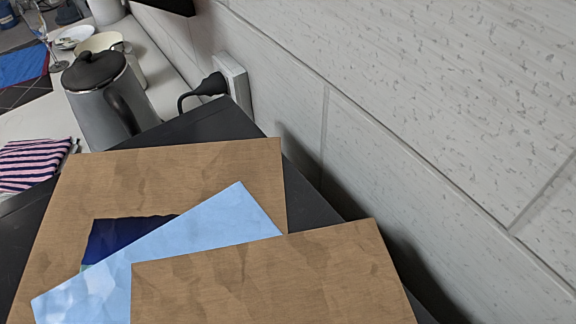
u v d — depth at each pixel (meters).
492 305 0.260
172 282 0.252
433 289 0.329
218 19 0.484
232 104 0.388
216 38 0.529
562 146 0.159
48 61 0.980
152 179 0.321
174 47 0.813
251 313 0.236
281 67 0.390
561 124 0.154
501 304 0.250
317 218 0.289
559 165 0.164
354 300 0.241
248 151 0.339
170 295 0.246
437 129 0.233
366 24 0.243
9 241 0.280
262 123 0.531
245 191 0.306
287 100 0.418
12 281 0.255
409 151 0.270
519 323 0.240
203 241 0.276
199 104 0.807
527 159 0.180
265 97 0.472
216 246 0.273
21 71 0.954
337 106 0.330
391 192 0.319
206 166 0.329
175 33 0.741
